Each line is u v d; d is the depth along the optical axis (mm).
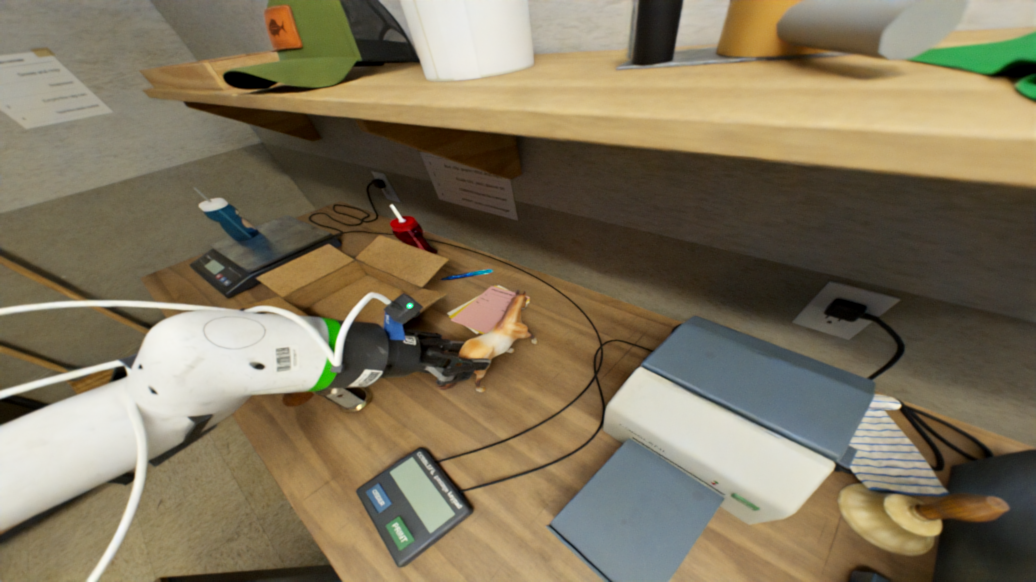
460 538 437
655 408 408
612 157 518
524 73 340
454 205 902
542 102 230
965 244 350
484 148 564
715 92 198
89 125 1134
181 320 290
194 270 1041
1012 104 133
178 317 294
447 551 427
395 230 852
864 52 177
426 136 482
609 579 351
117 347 1491
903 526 361
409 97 307
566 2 403
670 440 391
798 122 146
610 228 629
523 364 638
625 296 752
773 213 440
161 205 1355
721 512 427
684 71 256
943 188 330
